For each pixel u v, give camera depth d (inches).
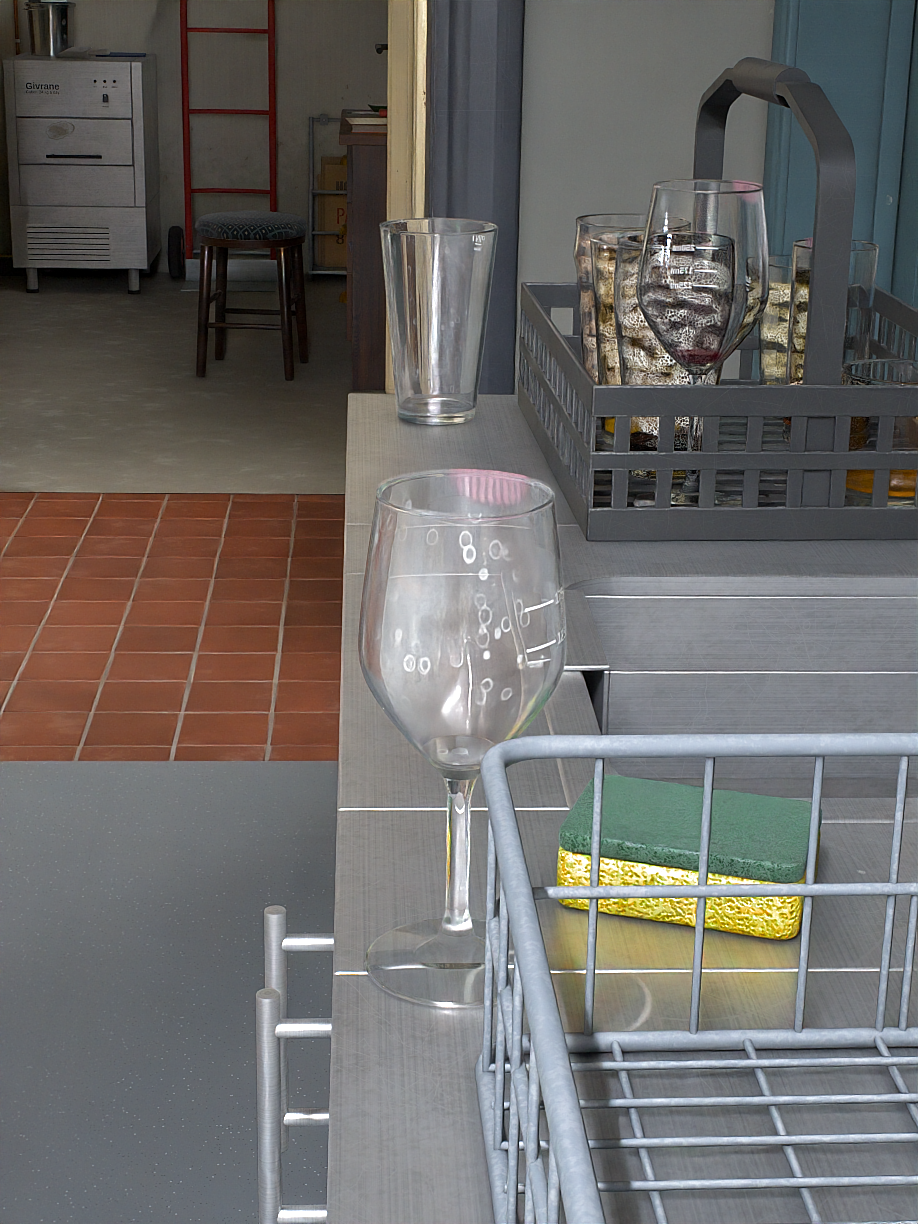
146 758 130.88
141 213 296.28
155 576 168.26
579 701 39.33
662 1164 24.55
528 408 62.09
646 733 41.46
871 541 50.74
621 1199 23.85
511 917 20.99
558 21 109.65
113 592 163.92
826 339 49.26
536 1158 20.29
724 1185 23.63
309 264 315.10
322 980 103.26
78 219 296.11
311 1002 101.09
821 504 50.57
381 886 31.64
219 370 249.26
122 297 298.57
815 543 50.47
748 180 112.82
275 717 138.18
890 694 41.45
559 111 111.14
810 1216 23.30
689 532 50.35
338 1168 24.34
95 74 289.86
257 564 172.01
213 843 118.67
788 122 109.49
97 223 296.42
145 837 119.28
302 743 133.81
